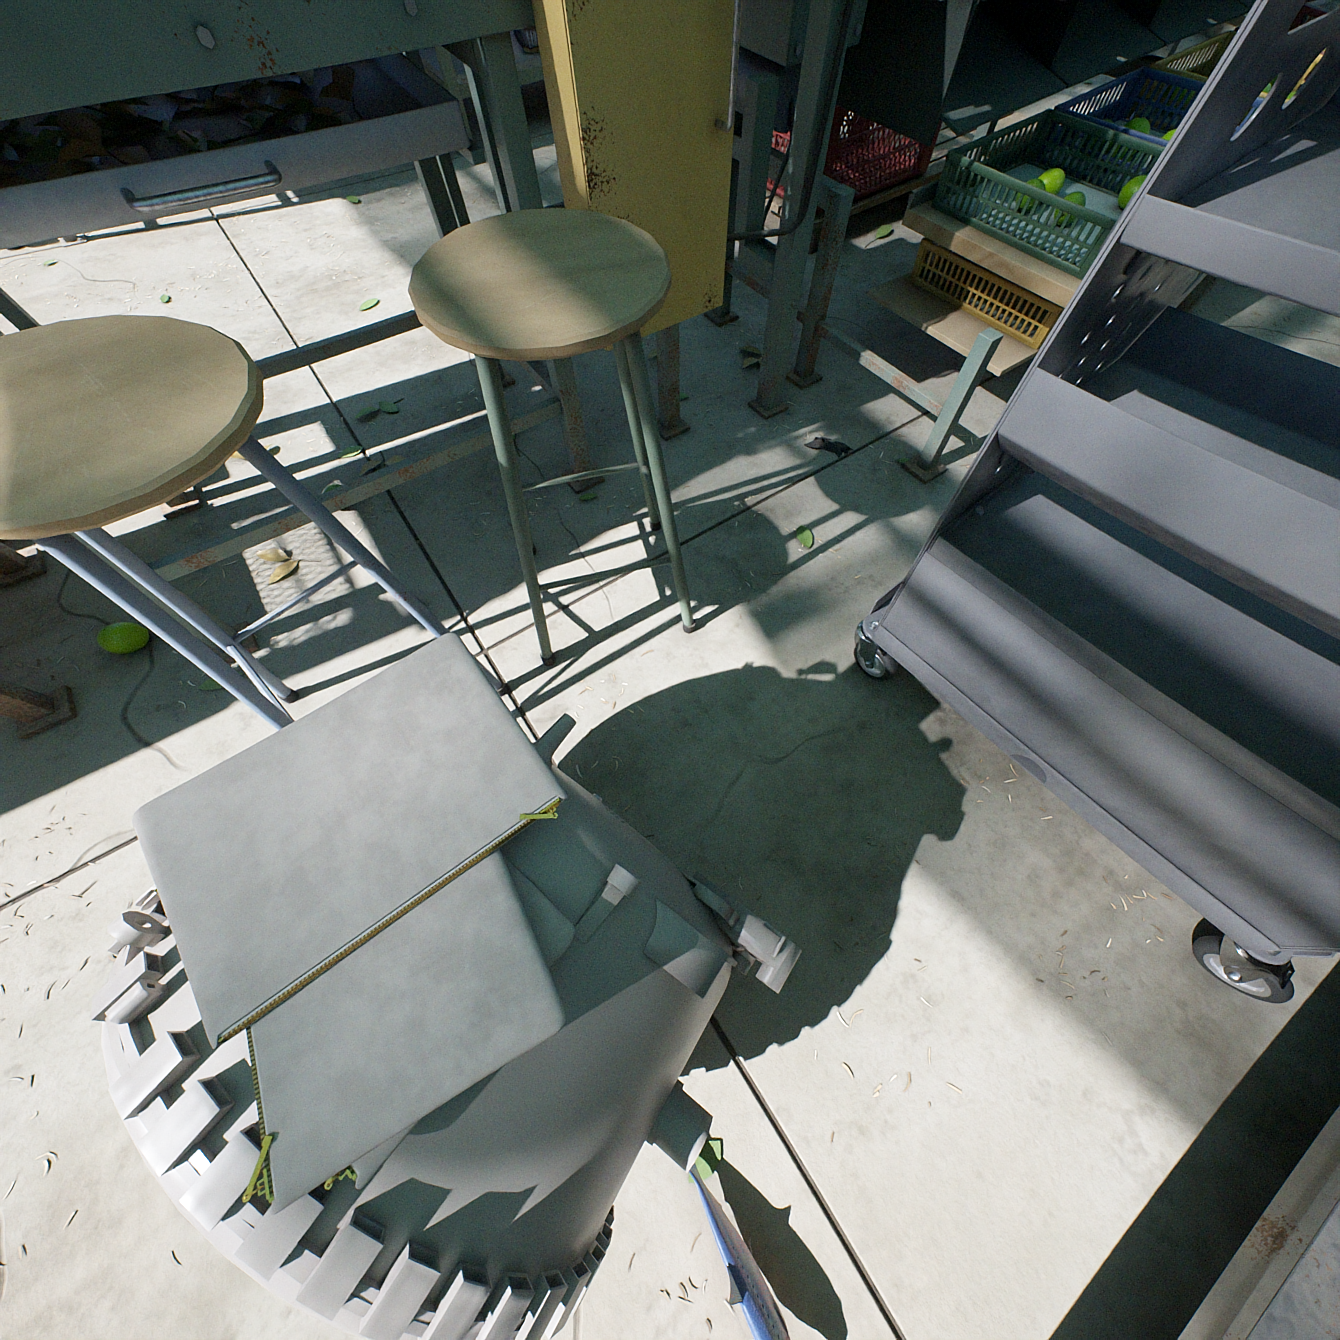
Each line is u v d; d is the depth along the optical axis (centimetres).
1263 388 63.9
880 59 116.1
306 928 34.6
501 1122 36.2
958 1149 71.8
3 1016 80.7
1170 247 41.0
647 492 112.4
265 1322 65.7
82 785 96.8
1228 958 74.8
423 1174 33.9
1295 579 46.0
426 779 38.8
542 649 103.6
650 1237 68.0
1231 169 47.7
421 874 36.2
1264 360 63.7
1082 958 82.2
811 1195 69.7
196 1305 66.5
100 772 97.9
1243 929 70.4
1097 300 49.9
